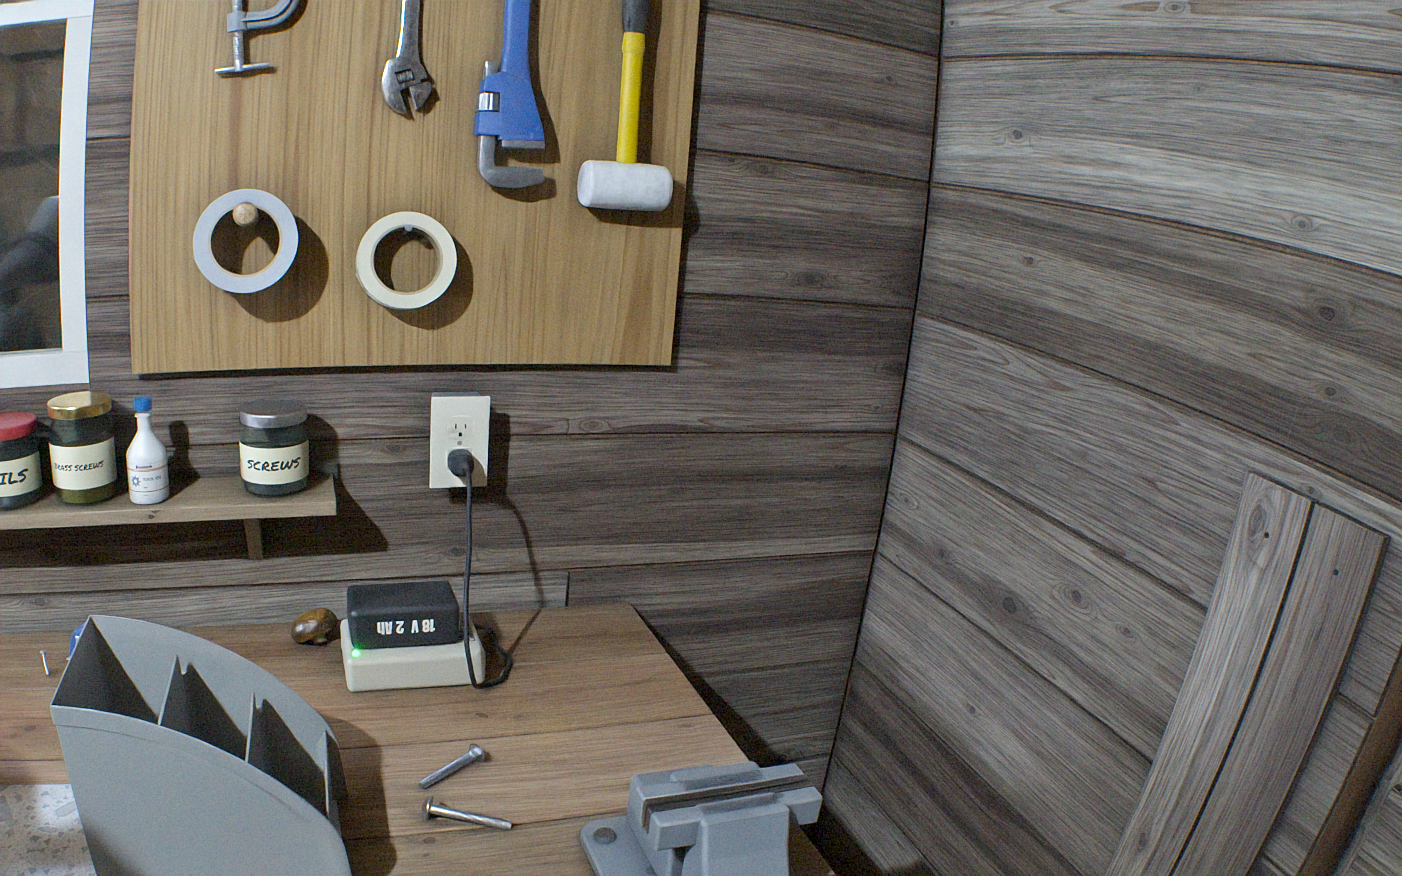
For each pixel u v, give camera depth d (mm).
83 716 631
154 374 1058
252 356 1067
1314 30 604
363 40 965
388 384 1147
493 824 862
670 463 1293
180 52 909
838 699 1544
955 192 1191
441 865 811
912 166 1226
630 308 1175
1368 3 533
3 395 1007
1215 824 787
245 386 1097
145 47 895
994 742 1176
